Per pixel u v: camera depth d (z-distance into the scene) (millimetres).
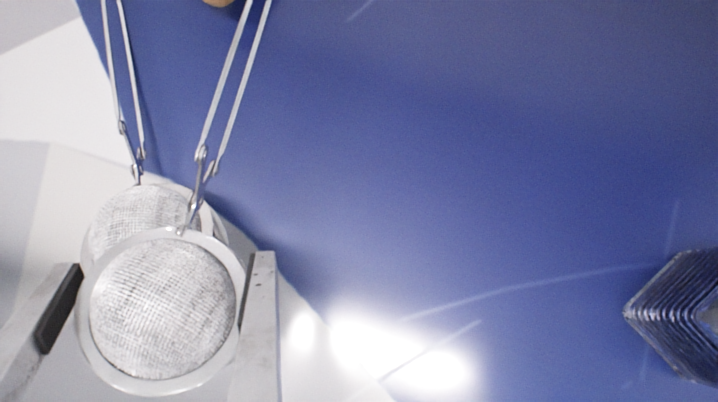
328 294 291
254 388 149
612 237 295
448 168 300
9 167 301
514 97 306
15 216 297
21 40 311
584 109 305
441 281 292
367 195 298
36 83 308
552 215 297
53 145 302
